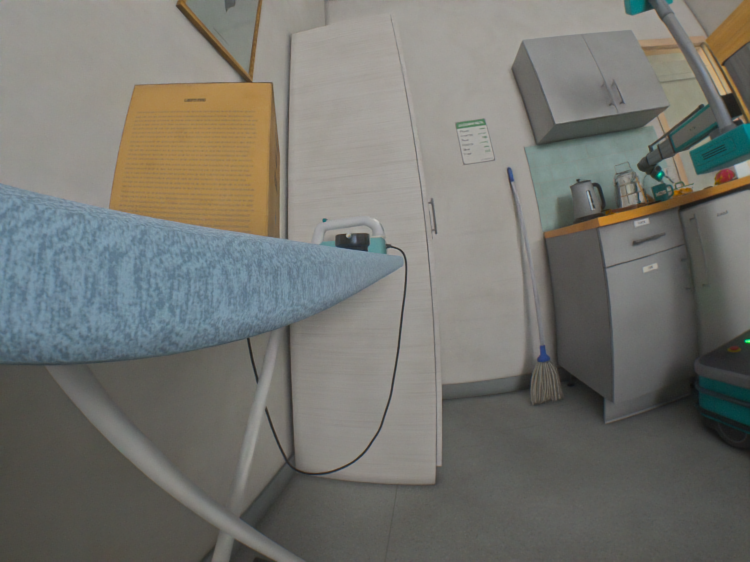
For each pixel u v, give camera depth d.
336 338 0.949
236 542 0.395
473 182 1.730
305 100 1.352
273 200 0.336
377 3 2.475
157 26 0.615
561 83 1.456
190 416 0.478
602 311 0.848
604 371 0.753
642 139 1.426
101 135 0.453
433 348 0.847
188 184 0.263
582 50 1.475
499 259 1.520
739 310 0.533
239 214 0.259
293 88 1.397
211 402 0.552
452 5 2.249
